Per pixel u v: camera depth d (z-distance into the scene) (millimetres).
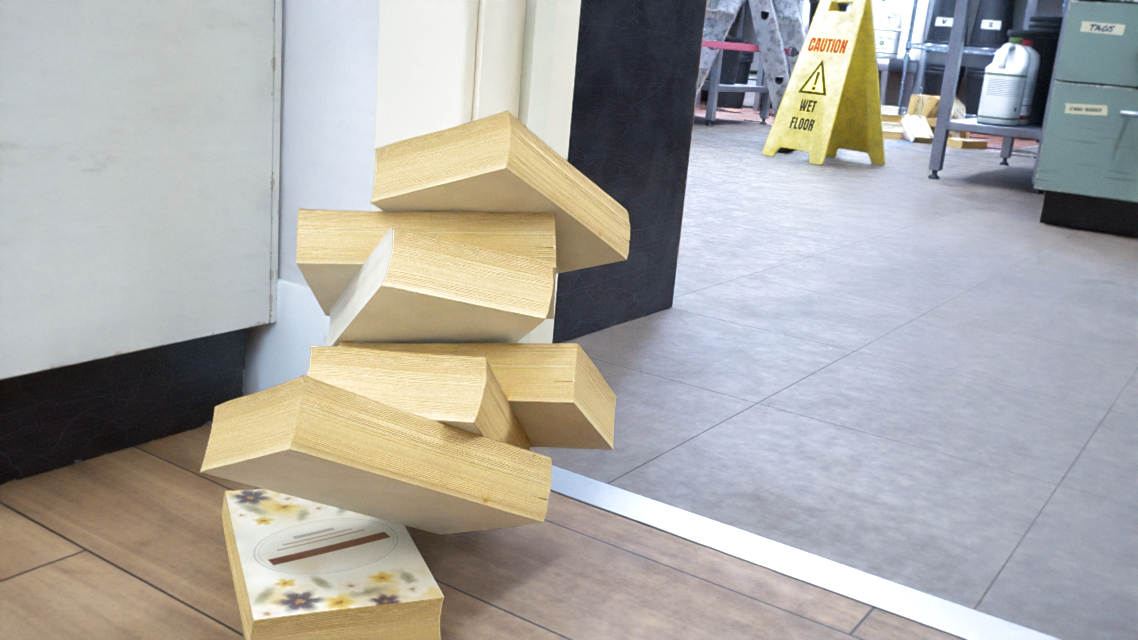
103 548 738
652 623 703
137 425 909
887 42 7028
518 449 657
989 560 836
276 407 583
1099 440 1140
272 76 925
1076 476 1030
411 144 726
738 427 1085
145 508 802
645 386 1190
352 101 896
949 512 921
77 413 859
